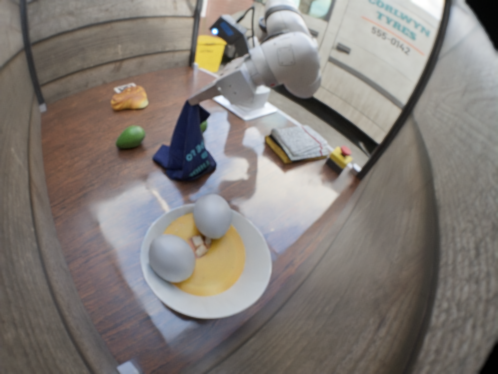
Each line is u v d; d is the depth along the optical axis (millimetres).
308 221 446
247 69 277
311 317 125
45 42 445
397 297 55
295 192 498
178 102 709
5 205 161
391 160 287
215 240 342
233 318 301
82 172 448
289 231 423
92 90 744
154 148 530
